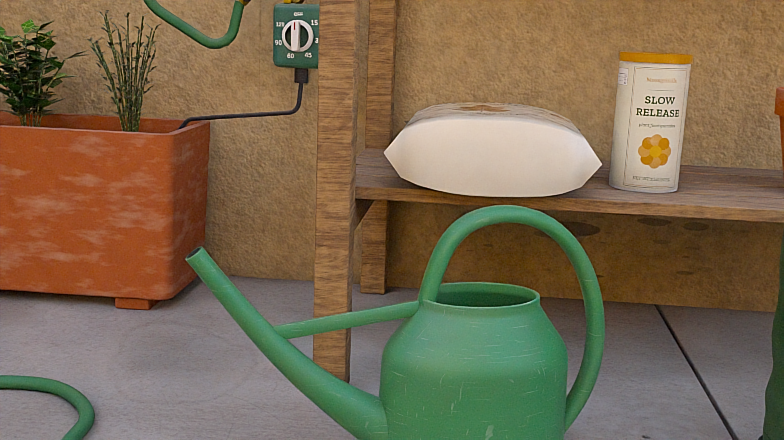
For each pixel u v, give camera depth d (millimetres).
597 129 1592
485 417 922
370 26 1540
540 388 940
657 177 1245
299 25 1456
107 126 1636
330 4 1091
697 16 1534
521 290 1002
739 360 1380
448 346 919
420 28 1588
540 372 936
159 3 1628
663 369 1331
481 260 1665
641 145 1239
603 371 1314
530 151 1153
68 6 1647
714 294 1633
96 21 1647
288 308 1544
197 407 1142
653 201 1190
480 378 913
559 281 1658
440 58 1595
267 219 1693
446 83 1603
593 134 1595
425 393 921
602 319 998
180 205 1493
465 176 1169
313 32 1475
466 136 1158
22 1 1654
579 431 1116
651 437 1107
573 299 1657
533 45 1573
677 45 1548
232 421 1107
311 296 1615
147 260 1472
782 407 961
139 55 1555
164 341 1367
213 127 1666
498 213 941
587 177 1152
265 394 1189
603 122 1589
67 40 1660
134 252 1471
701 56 1547
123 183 1443
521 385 926
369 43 1546
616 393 1237
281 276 1714
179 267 1521
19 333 1377
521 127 1148
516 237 1649
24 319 1439
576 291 1659
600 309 995
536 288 1666
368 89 1563
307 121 1645
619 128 1261
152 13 1633
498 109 1267
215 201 1696
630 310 1605
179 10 1626
